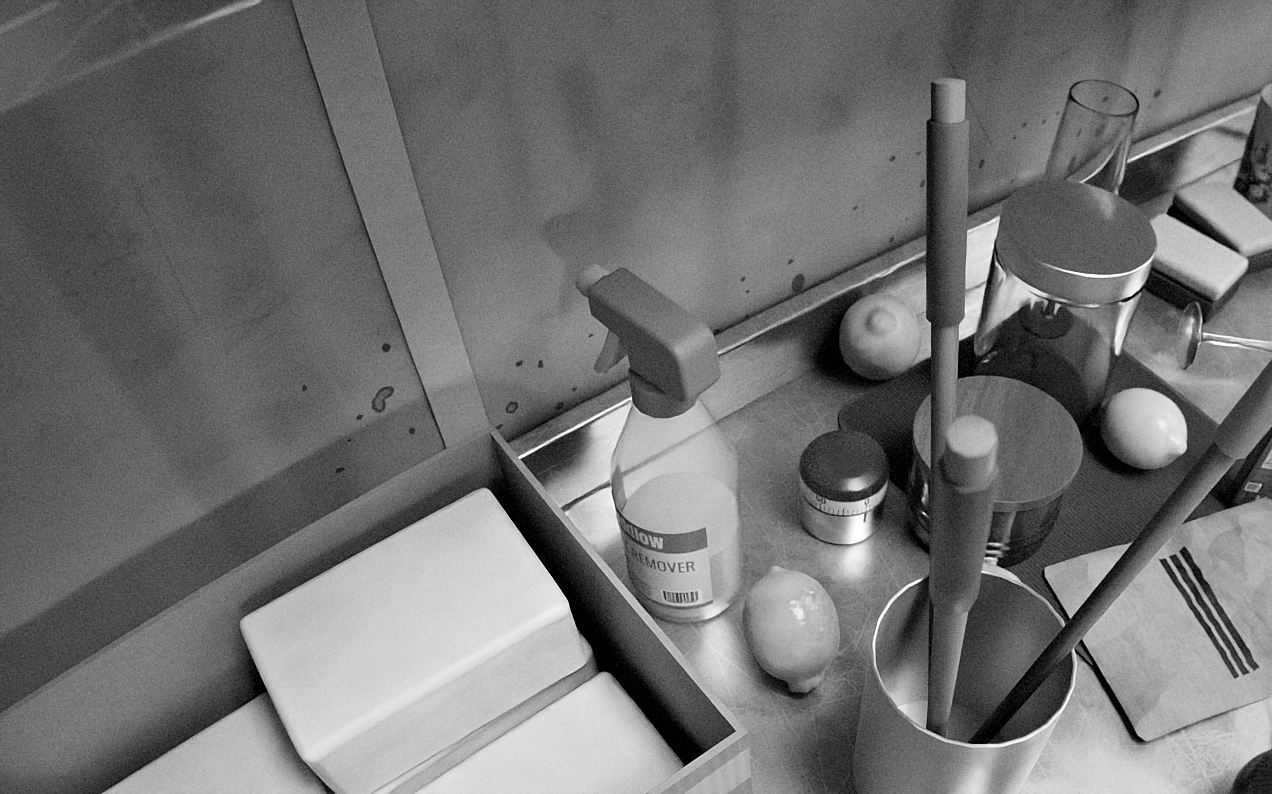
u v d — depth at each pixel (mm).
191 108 374
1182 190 919
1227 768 642
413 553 523
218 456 509
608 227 591
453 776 527
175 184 393
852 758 629
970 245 822
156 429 470
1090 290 642
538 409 662
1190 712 648
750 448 757
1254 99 983
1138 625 679
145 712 504
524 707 564
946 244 388
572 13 469
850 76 628
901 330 734
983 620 562
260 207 430
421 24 420
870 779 568
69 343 405
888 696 483
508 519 541
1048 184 684
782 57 580
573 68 493
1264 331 878
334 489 586
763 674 656
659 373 502
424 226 501
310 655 486
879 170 716
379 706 474
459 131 476
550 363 639
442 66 444
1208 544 714
